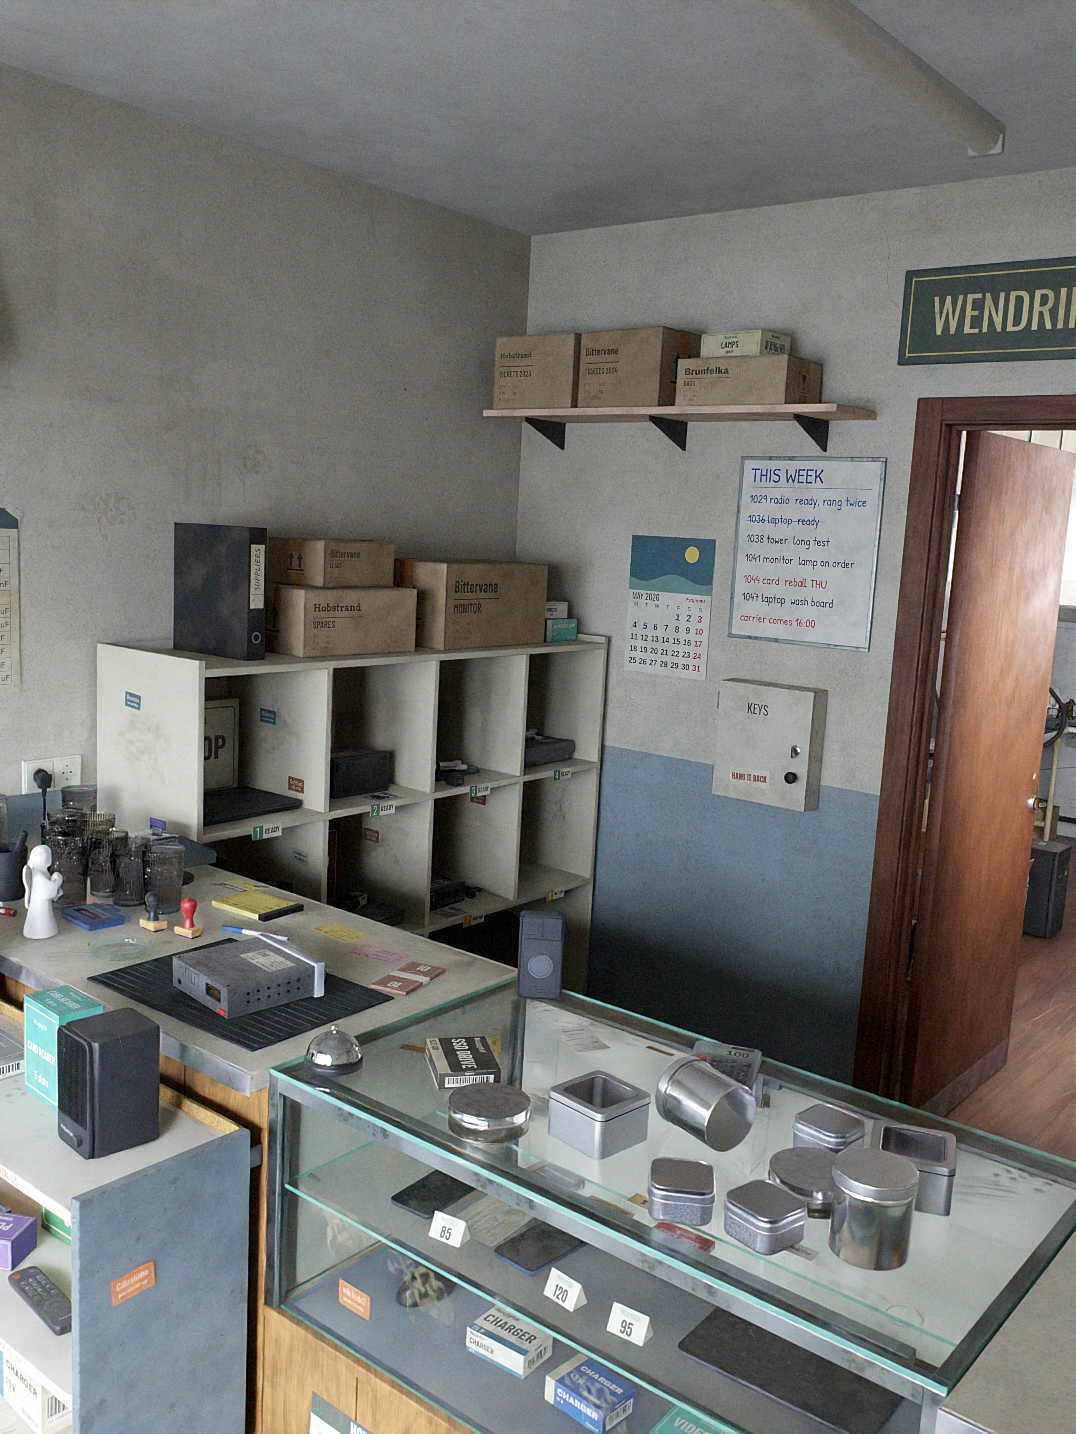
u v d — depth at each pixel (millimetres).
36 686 2978
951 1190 1514
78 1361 1630
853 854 3575
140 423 3095
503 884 3839
